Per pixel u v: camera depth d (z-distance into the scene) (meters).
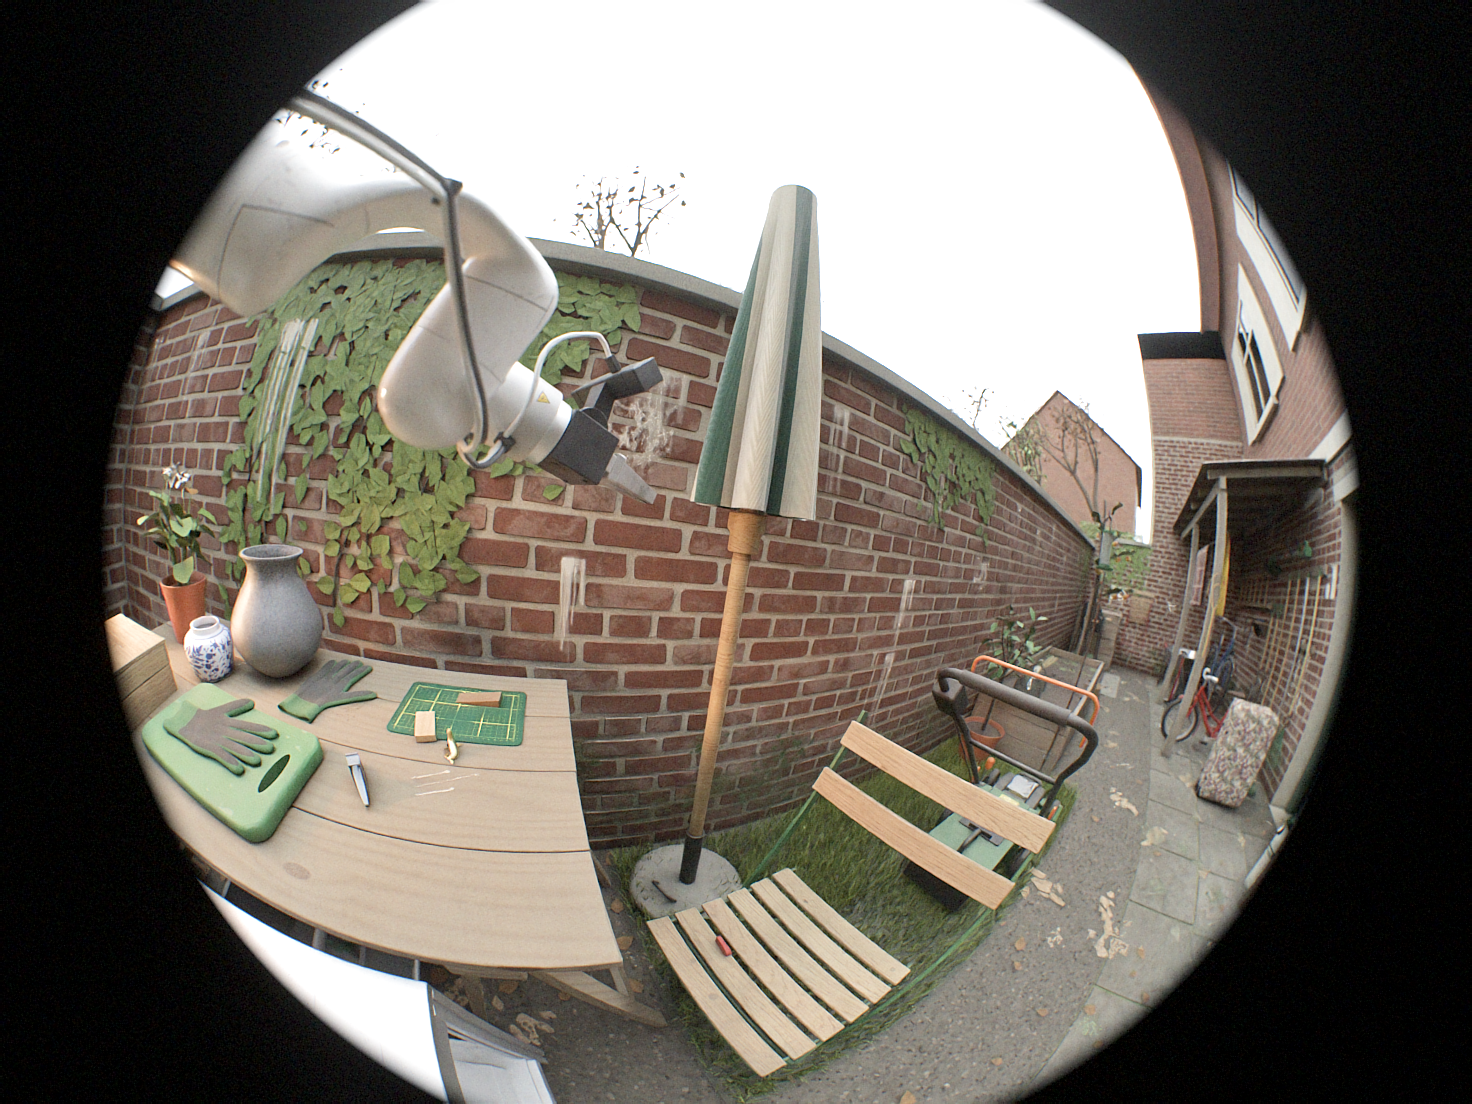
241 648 0.176
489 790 0.325
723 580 0.926
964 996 0.248
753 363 0.608
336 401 0.429
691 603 0.893
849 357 0.975
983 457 1.470
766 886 0.478
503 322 0.150
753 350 0.605
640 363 0.294
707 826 1.027
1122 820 0.661
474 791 0.311
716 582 0.920
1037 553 2.076
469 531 0.642
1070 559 2.795
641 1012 0.243
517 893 0.195
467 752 0.376
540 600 0.729
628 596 0.820
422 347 0.126
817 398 0.594
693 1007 0.322
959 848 0.664
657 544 0.835
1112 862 0.467
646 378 0.300
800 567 1.034
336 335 0.387
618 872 0.768
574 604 0.765
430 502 0.585
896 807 1.202
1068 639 3.479
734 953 0.532
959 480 1.384
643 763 0.888
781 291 0.553
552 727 0.511
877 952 0.298
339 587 0.485
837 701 1.198
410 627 0.588
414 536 0.575
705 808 0.717
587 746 0.809
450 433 0.160
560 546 0.739
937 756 1.562
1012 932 0.414
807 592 1.058
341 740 0.255
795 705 1.103
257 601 0.221
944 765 1.489
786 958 0.307
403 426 0.134
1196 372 1.661
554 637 0.753
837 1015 0.292
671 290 0.737
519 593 0.706
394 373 0.123
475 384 0.153
